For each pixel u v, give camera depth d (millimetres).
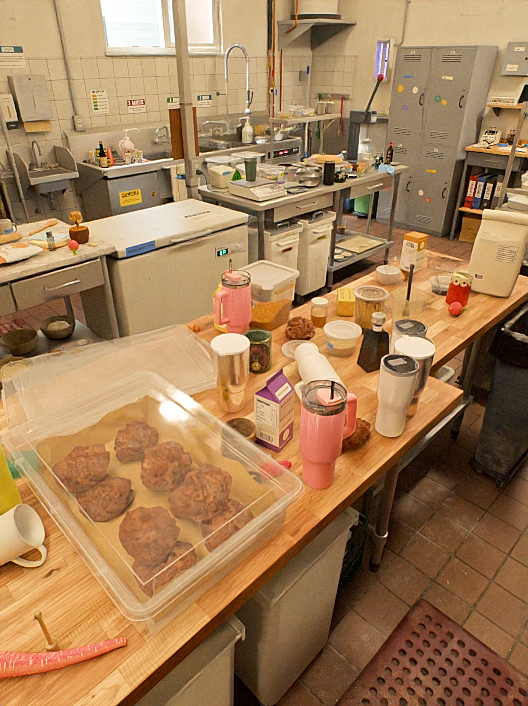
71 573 913
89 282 2488
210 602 864
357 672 1609
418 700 1536
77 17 4174
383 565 1944
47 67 4155
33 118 4129
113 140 4711
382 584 1875
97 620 837
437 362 1580
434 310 1888
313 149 6708
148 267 2735
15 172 3836
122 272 2629
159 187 4705
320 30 5951
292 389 1150
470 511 2173
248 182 3321
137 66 4690
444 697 1533
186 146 3329
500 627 1735
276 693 1404
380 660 1631
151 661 780
